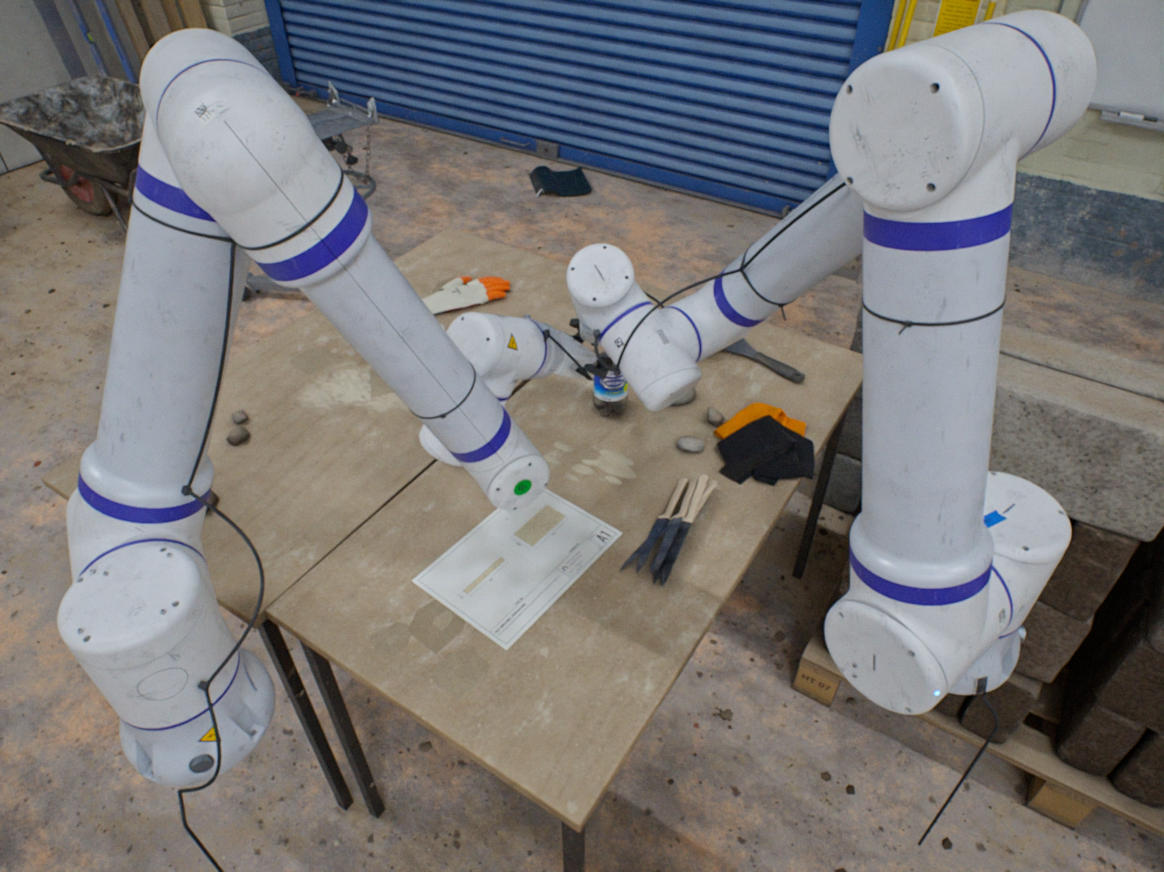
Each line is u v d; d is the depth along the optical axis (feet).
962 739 5.658
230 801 5.735
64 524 7.808
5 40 13.671
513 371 3.962
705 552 4.373
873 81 2.149
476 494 4.716
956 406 2.531
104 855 5.442
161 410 3.067
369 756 6.000
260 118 2.275
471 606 4.093
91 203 12.789
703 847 5.496
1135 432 3.918
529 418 5.254
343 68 16.515
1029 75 2.172
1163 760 4.943
